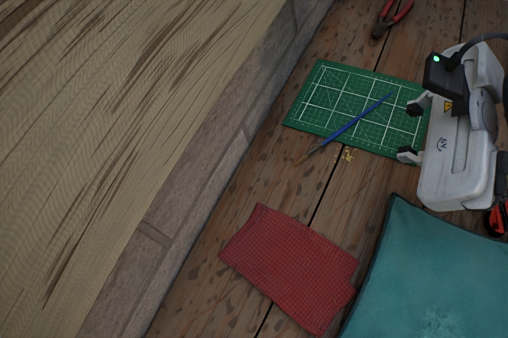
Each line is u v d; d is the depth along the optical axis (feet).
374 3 2.369
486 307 1.160
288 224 1.635
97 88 0.813
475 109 0.947
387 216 1.486
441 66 0.892
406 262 1.335
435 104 1.150
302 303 1.432
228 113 1.622
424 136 1.745
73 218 0.863
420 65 1.993
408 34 2.147
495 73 1.017
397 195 1.537
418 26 2.173
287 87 2.082
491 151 0.929
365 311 1.297
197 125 1.300
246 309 1.475
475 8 2.189
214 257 1.627
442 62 0.896
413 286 1.282
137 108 0.975
